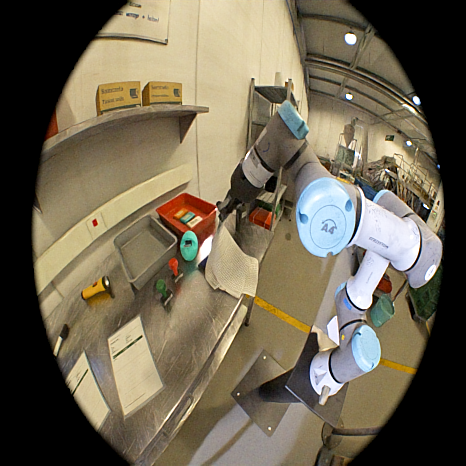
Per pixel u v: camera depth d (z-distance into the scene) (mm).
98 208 394
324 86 6347
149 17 220
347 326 226
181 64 522
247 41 862
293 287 1550
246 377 868
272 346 1069
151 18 231
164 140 650
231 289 445
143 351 262
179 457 359
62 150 170
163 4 221
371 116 6131
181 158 810
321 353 293
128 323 303
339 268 1766
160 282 360
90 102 219
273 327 1204
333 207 92
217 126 1012
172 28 352
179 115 615
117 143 411
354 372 156
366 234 101
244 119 1332
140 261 490
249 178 251
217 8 455
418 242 62
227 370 911
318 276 1667
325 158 9179
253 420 624
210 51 631
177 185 800
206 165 1056
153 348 280
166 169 732
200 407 672
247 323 1180
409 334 677
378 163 6142
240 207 627
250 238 665
